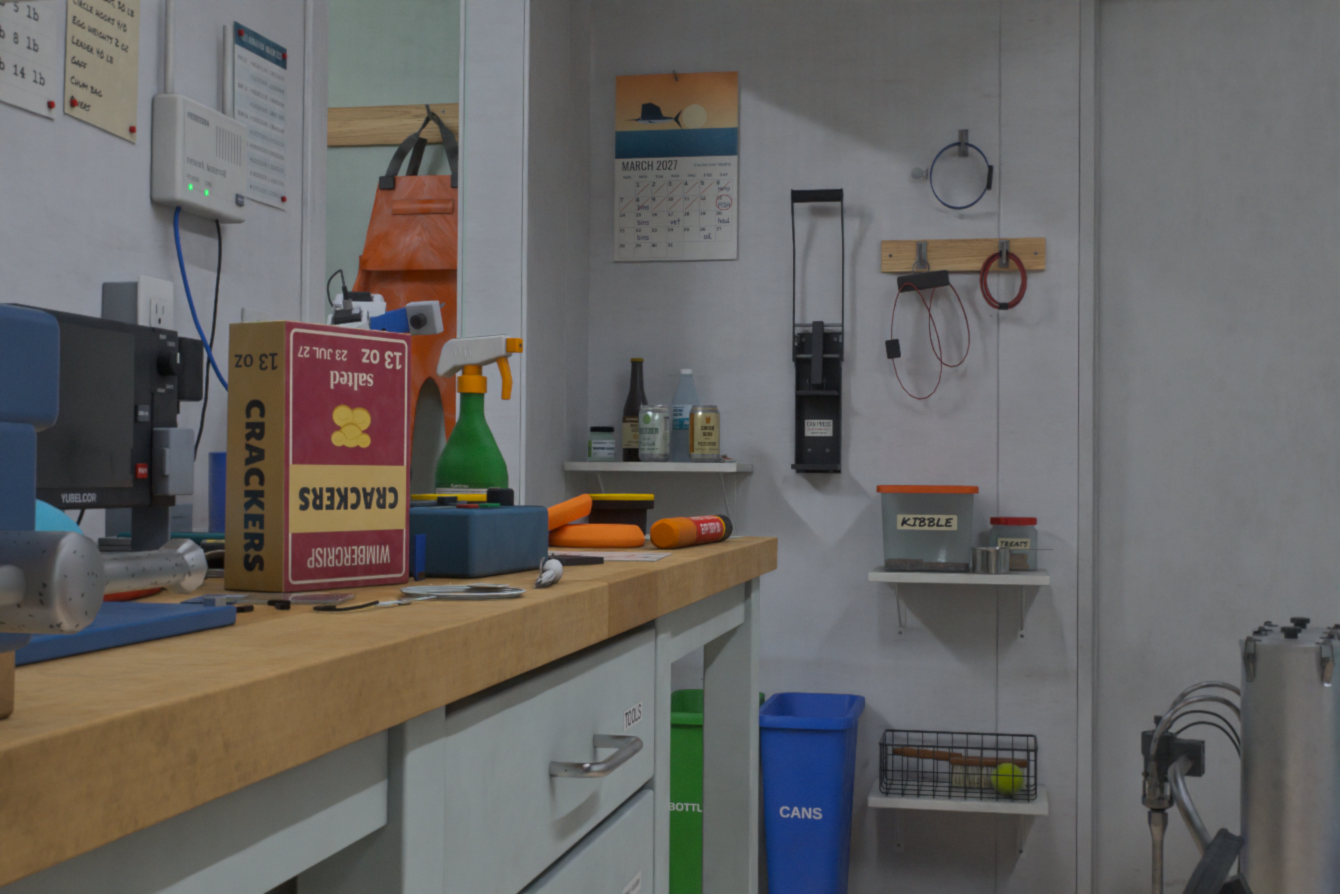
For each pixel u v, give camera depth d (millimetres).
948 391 3620
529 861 1057
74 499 1266
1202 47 3607
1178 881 3581
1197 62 3609
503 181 3262
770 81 3710
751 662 1990
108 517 1631
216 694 587
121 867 582
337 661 693
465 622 860
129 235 1792
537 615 992
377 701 738
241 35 2040
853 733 3477
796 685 3671
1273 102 3576
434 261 3699
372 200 3886
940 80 3637
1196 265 3600
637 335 3757
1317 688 2574
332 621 848
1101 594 3625
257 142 2093
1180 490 3597
